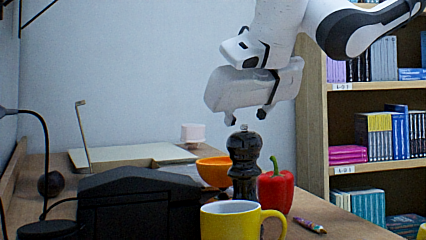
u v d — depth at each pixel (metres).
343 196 2.505
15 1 2.038
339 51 1.036
